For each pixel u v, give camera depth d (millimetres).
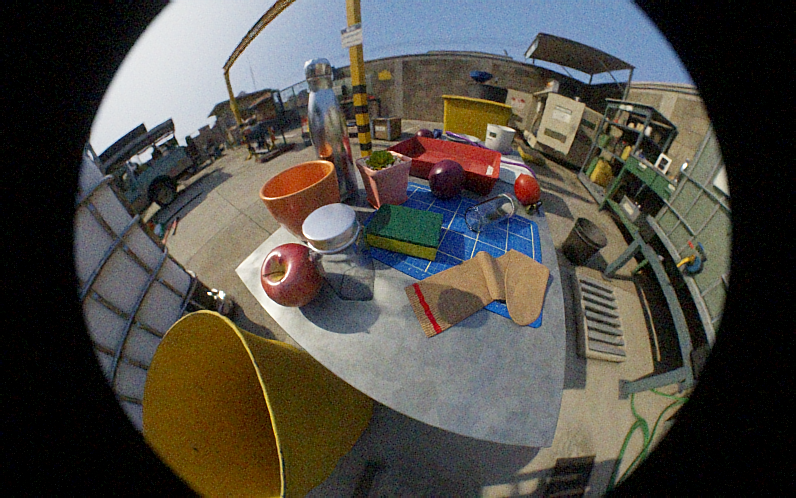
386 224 224
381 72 4078
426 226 222
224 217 1372
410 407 108
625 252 603
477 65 2984
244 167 2701
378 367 135
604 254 917
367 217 292
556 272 199
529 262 198
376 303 183
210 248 1033
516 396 102
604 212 1391
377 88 4540
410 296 187
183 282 403
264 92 5834
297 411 138
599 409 244
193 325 157
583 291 720
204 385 152
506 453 272
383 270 215
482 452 299
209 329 187
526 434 72
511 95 3037
